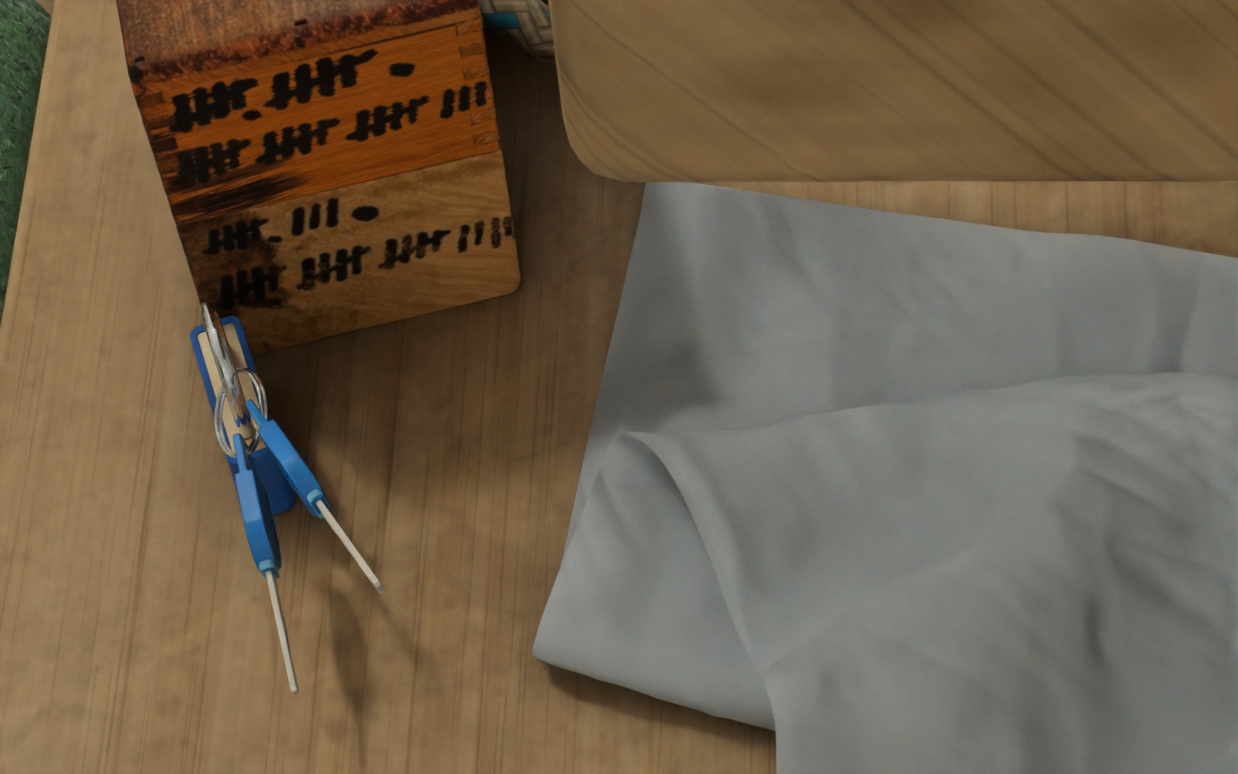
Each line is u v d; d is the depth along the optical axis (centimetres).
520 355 58.9
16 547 57.5
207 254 56.2
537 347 58.9
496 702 55.2
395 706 55.3
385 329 59.4
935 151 14.0
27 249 60.9
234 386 54.2
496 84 62.2
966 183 60.2
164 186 54.2
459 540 56.9
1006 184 60.1
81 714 55.6
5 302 60.4
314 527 57.2
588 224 60.3
